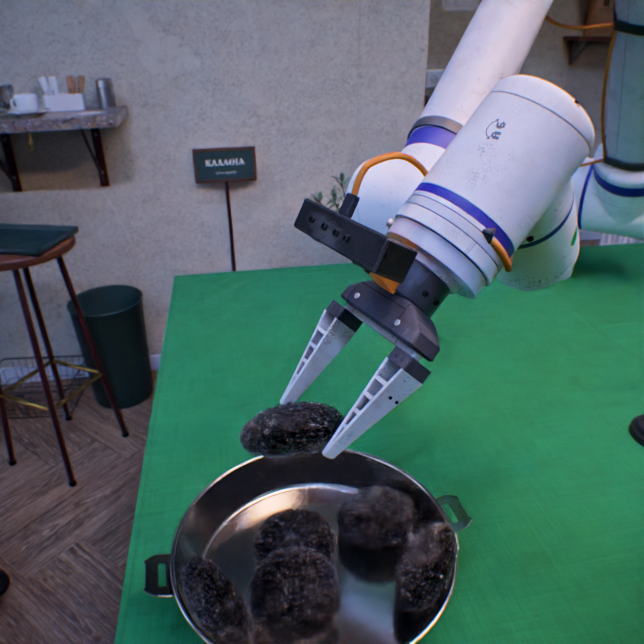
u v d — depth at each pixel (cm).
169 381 96.7
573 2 304.2
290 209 214.6
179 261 216.8
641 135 100.5
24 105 163.2
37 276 210.1
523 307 120.6
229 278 136.7
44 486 175.2
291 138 202.6
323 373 98.4
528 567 62.2
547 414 87.1
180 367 100.7
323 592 54.2
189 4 177.9
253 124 198.2
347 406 89.7
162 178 201.5
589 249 151.9
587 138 44.3
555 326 112.7
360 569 61.6
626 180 108.6
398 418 86.8
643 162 105.6
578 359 101.4
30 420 205.6
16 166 190.8
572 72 322.0
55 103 175.8
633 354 102.6
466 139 45.2
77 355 221.8
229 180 201.2
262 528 67.0
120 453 189.1
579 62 320.0
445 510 70.0
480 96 64.8
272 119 198.5
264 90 193.6
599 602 58.0
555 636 54.8
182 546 60.0
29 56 176.9
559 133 43.1
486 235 43.3
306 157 206.6
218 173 199.4
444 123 63.1
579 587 59.7
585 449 79.6
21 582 143.8
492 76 65.8
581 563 62.4
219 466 77.6
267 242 219.1
